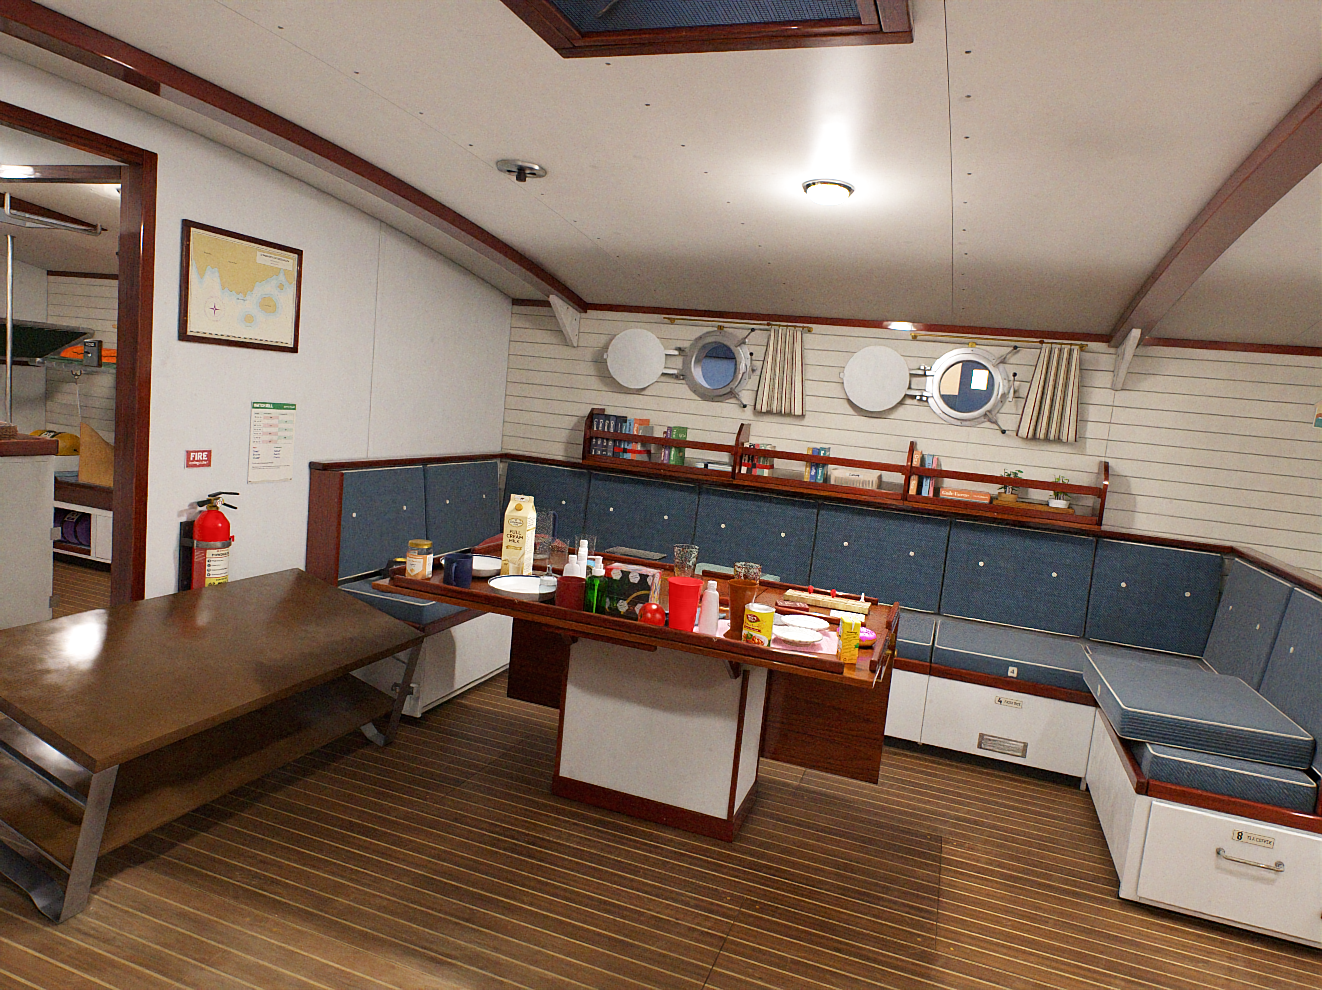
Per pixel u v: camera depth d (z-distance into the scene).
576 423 4.530
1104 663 2.970
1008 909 2.374
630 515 4.365
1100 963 2.170
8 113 2.167
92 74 2.232
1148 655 3.539
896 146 2.120
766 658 2.011
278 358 3.116
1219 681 2.875
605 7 1.611
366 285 3.508
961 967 2.099
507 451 4.685
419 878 2.249
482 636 3.627
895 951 2.137
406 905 2.129
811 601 2.608
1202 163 2.004
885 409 3.986
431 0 1.595
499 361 4.562
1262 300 2.994
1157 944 2.277
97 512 4.894
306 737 2.650
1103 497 3.521
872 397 3.894
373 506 3.600
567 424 4.549
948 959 2.126
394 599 3.286
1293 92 1.611
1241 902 2.336
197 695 2.195
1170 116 1.776
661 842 2.550
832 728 2.809
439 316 4.007
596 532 4.421
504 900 2.189
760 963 2.040
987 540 3.803
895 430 3.977
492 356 4.490
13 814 1.989
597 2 1.482
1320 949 2.322
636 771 2.676
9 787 2.062
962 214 2.578
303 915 2.052
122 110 2.450
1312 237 2.398
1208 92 1.649
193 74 2.149
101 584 4.694
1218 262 2.700
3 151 2.796
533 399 4.607
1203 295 3.031
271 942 1.946
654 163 2.464
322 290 3.279
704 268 3.582
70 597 4.402
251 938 1.953
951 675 3.338
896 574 3.923
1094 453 3.701
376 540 3.619
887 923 2.252
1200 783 2.391
